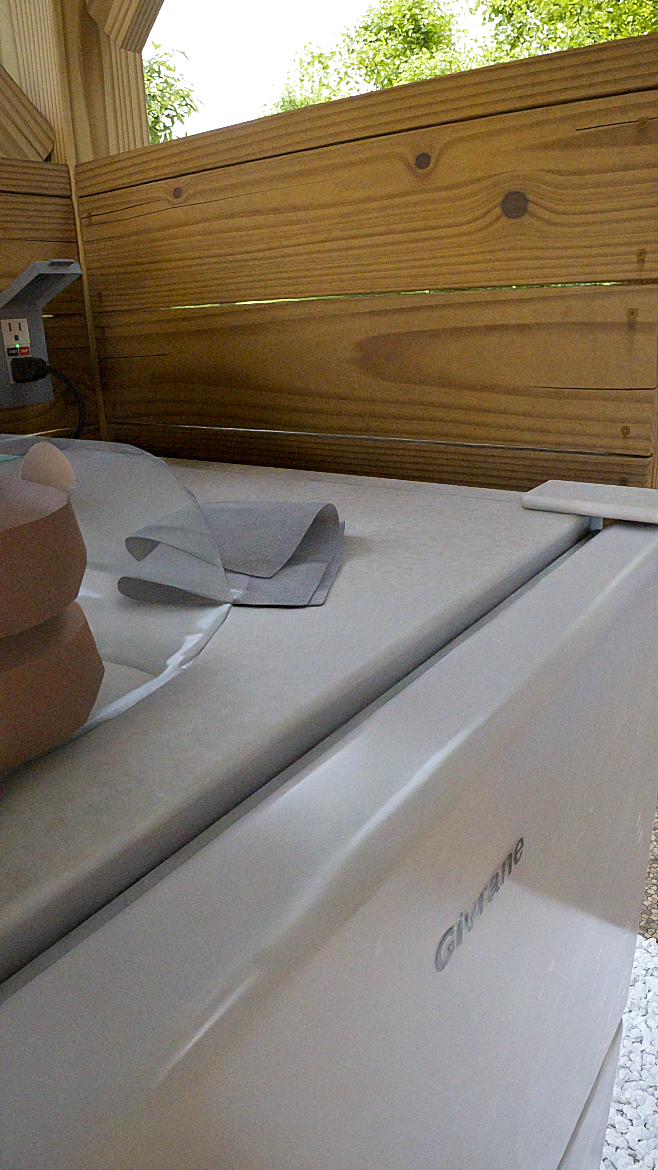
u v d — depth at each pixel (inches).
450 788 9.87
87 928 8.10
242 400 34.25
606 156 22.87
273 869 8.22
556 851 14.59
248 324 32.80
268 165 29.87
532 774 12.46
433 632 14.33
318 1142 8.30
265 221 30.74
